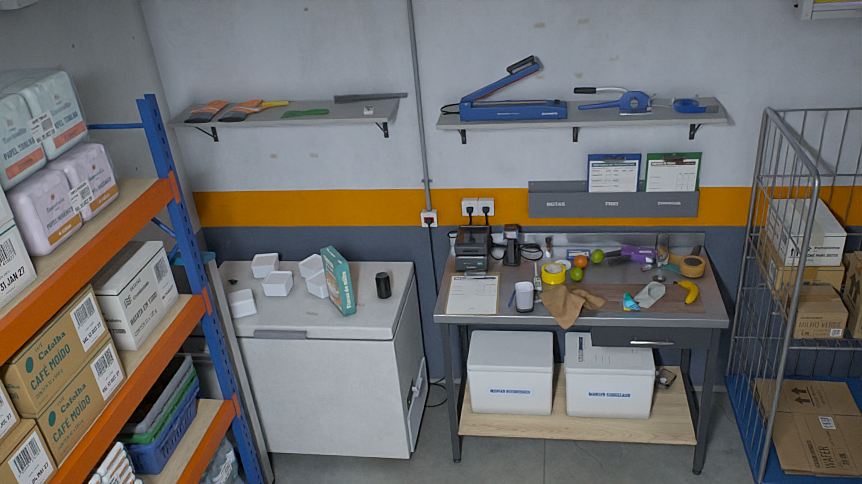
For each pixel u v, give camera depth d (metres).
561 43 3.038
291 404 3.408
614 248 3.438
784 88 3.004
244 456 3.135
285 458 3.646
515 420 3.474
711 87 3.043
